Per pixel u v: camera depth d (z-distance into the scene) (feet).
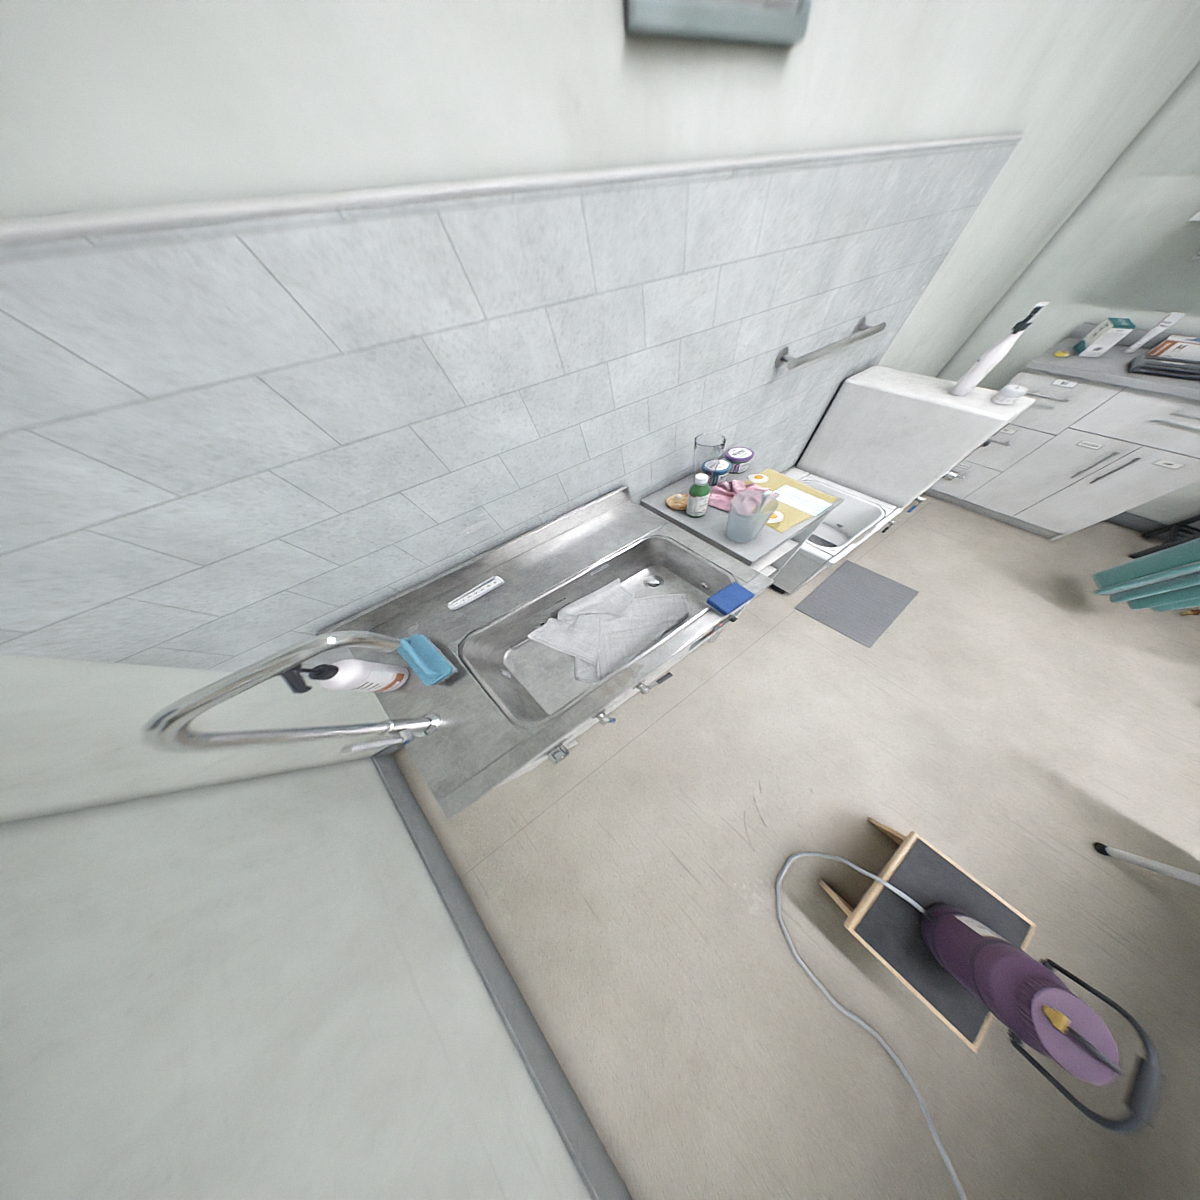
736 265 1.825
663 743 4.185
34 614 1.193
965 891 2.733
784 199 1.699
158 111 0.713
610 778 3.976
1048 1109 2.507
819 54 1.338
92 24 0.625
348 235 0.971
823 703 4.396
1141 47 2.509
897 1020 2.791
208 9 0.670
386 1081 2.000
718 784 3.888
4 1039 1.353
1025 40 1.860
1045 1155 2.396
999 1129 2.466
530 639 2.674
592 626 2.693
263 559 1.517
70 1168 1.256
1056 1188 2.320
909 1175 2.373
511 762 1.682
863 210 2.068
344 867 2.796
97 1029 1.504
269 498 1.351
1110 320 4.209
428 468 1.657
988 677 4.507
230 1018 1.783
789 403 3.456
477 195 1.062
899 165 1.970
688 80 1.168
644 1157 2.462
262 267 0.926
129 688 1.623
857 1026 2.782
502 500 2.110
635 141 1.207
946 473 4.004
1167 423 4.106
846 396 3.876
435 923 2.961
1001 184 2.777
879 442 4.018
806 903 3.246
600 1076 2.688
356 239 0.986
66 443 0.954
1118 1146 2.404
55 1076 1.365
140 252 0.807
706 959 3.051
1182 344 4.115
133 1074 1.481
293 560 1.603
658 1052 2.747
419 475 1.656
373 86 0.834
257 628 1.765
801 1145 2.463
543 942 3.164
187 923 1.942
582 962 3.074
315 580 1.754
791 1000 2.882
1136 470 4.572
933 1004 2.386
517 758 1.692
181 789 2.411
